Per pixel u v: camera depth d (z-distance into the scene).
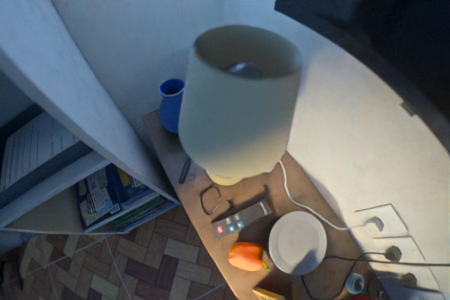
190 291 0.722
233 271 0.356
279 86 0.137
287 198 0.447
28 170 0.251
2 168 0.249
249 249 0.329
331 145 0.350
